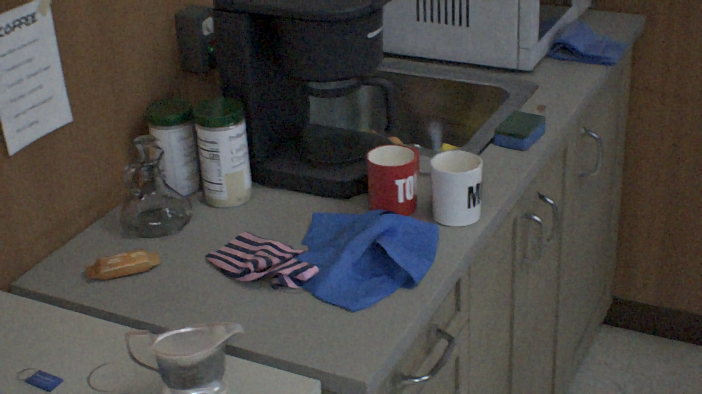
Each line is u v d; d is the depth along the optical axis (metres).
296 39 1.672
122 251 1.668
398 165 1.667
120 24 1.732
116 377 1.369
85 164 1.715
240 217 1.746
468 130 2.246
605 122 2.474
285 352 1.415
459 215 1.669
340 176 1.765
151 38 1.812
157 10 1.813
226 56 1.744
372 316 1.479
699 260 2.759
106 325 1.474
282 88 1.837
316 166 1.796
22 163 1.585
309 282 1.549
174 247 1.671
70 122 1.665
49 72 1.597
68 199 1.693
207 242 1.680
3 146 1.543
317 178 1.772
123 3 1.729
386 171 1.670
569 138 2.164
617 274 2.890
